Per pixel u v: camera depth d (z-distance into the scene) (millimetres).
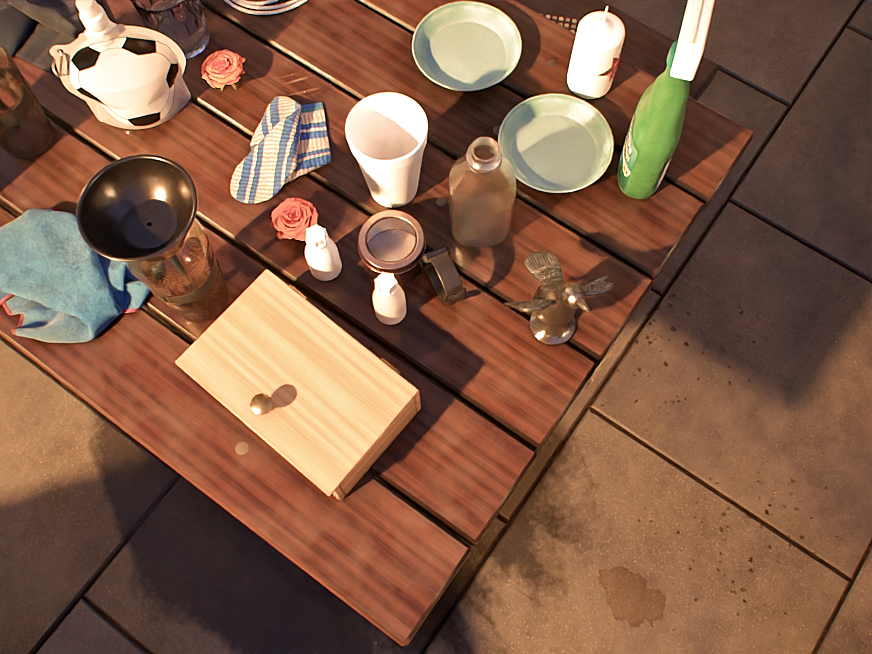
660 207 1075
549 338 1006
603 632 1608
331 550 929
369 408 913
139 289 1030
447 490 951
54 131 1128
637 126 983
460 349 1010
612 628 1611
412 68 1156
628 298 1031
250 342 942
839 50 2078
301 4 1198
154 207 867
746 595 1629
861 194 1935
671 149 981
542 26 1178
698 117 1122
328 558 926
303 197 1087
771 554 1655
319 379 925
